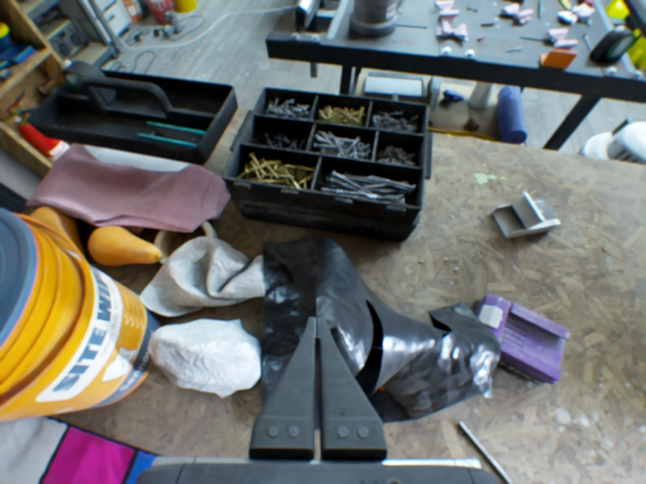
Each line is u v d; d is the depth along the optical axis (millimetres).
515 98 1022
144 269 481
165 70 2067
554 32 716
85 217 455
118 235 442
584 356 395
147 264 485
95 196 516
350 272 302
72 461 356
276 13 2404
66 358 251
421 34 765
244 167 491
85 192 516
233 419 375
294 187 440
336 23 802
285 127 501
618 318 417
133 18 2368
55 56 1145
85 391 306
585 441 349
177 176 512
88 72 492
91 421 378
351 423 118
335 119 508
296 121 484
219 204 535
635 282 442
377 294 448
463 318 367
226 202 537
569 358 394
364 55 716
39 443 366
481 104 1102
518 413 366
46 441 367
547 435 354
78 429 373
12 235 239
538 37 745
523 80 677
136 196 527
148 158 590
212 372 319
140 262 445
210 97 525
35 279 228
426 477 98
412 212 398
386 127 497
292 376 140
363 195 419
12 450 363
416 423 366
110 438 367
